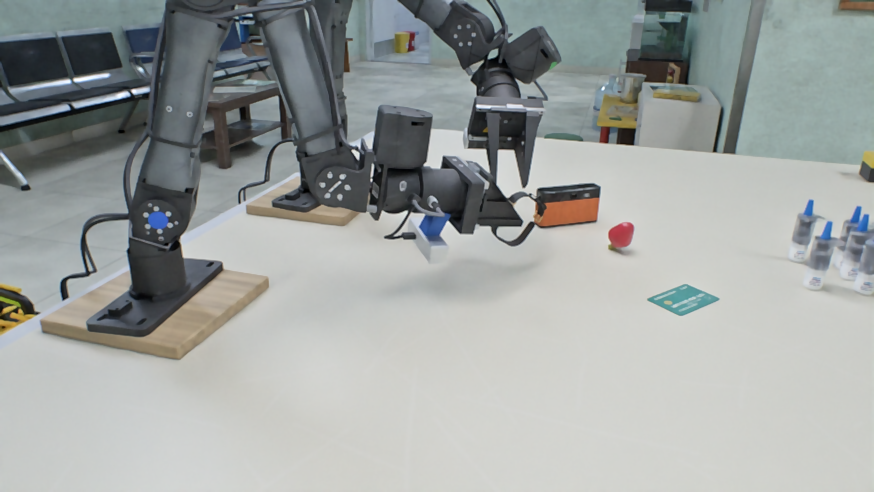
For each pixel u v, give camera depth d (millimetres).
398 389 649
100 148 4658
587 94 7323
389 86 7575
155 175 704
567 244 1015
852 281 909
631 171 1415
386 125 737
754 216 1156
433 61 9495
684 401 640
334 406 621
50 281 2652
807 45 2297
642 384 665
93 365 677
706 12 3635
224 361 689
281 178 4060
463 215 795
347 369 680
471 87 7627
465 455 561
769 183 1350
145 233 718
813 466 557
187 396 631
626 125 3314
